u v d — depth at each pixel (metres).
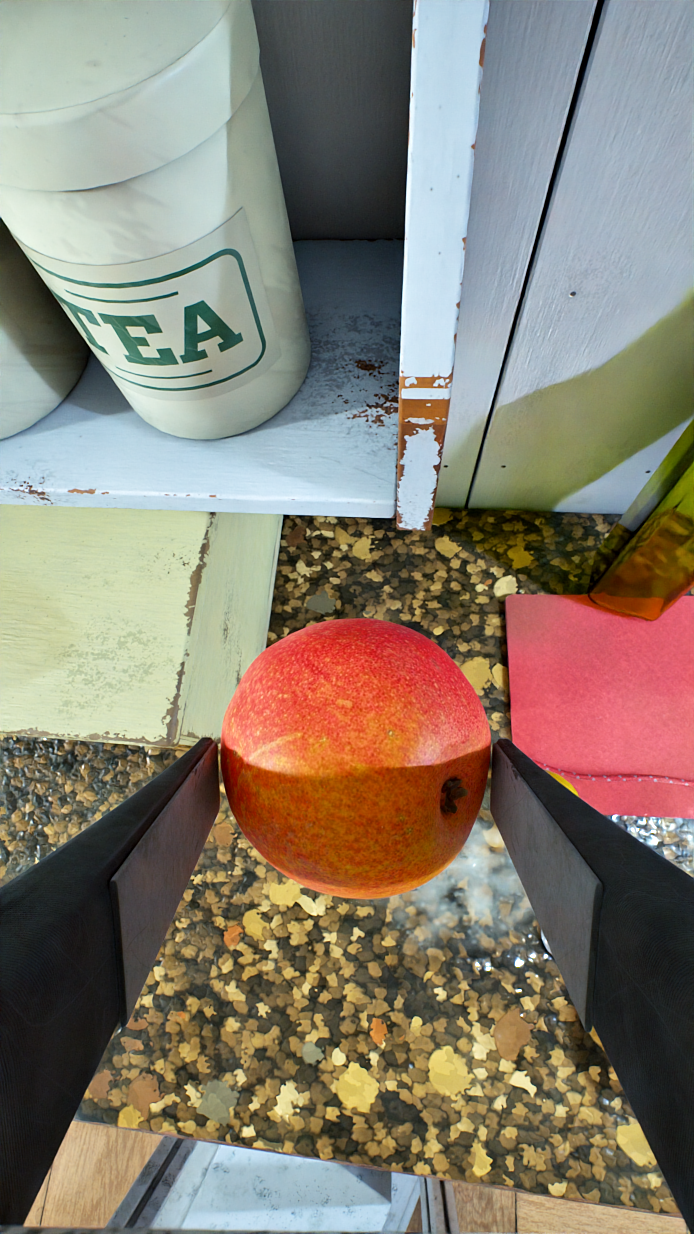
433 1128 0.393
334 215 0.278
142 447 0.254
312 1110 0.402
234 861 0.460
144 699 0.305
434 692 0.123
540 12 0.199
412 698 0.120
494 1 0.197
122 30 0.130
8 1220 0.057
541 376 0.372
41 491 0.252
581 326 0.330
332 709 0.118
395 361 0.258
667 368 0.356
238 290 0.189
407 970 0.425
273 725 0.121
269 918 0.444
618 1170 0.377
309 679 0.124
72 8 0.131
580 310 0.319
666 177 0.248
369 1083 0.404
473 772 0.129
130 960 0.086
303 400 0.255
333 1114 0.400
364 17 0.205
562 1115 0.389
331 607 0.525
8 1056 0.057
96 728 0.302
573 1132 0.386
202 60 0.134
